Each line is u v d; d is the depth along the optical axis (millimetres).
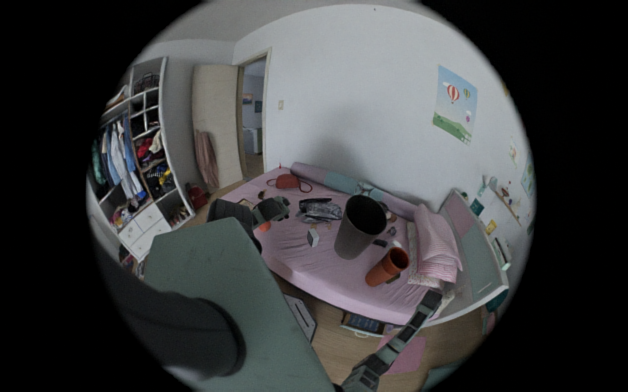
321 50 639
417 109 605
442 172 711
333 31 451
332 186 1169
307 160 1373
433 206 881
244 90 2738
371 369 100
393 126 792
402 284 495
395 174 980
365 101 794
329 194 1125
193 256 94
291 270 586
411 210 876
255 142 3185
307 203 957
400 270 350
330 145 1161
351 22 314
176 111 780
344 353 454
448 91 338
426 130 649
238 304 73
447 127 516
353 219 703
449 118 464
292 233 750
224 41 570
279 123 1288
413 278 467
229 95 1239
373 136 924
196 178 1537
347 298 479
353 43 490
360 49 510
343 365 356
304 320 546
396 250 436
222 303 69
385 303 422
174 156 1056
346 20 310
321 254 657
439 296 187
